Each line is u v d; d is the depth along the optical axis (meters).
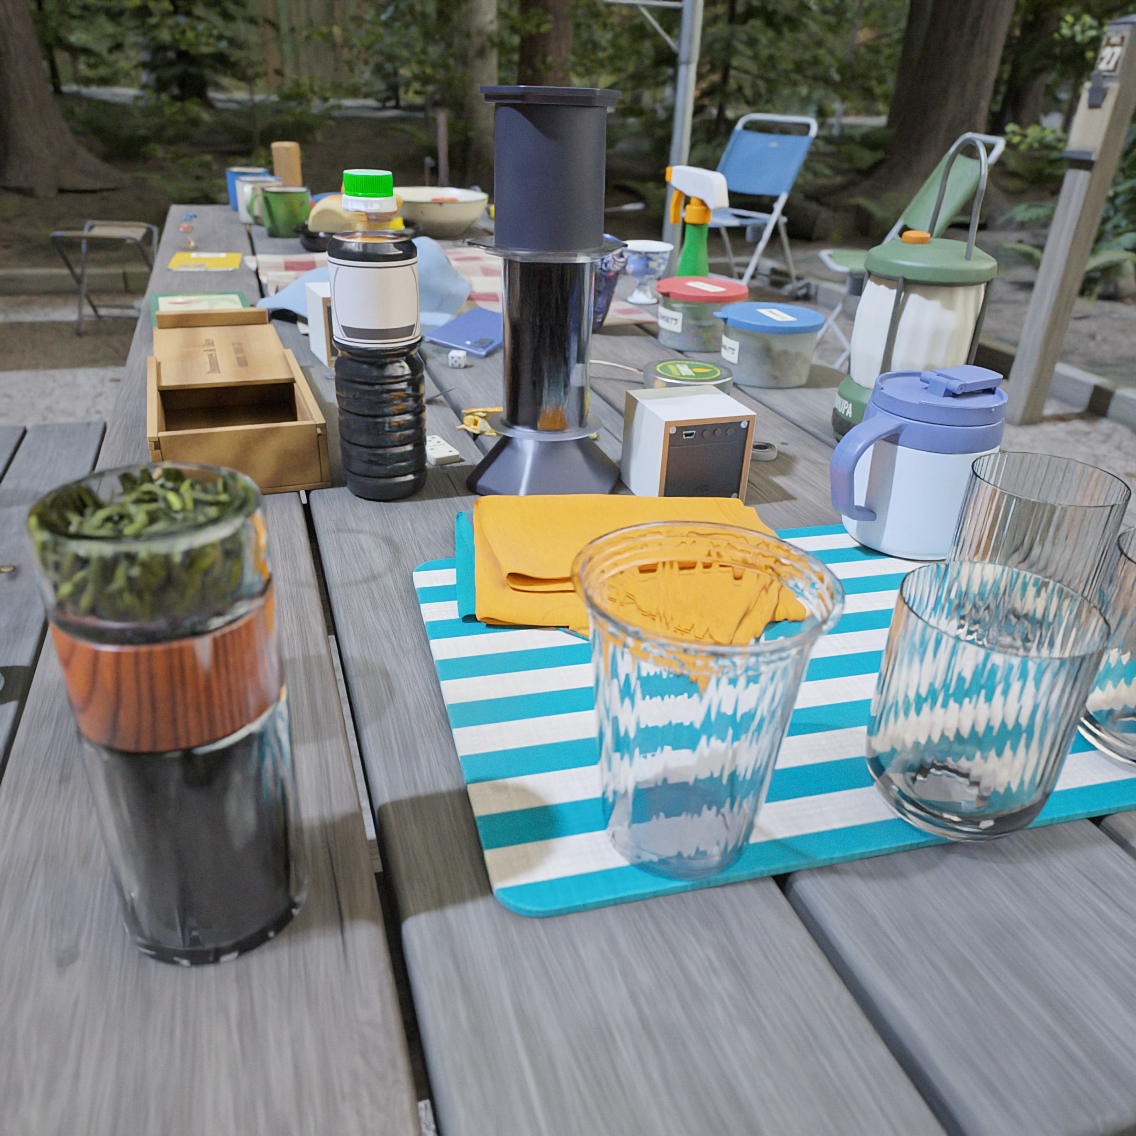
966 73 7.036
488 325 1.117
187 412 0.824
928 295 0.740
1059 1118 0.291
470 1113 0.284
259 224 1.681
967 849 0.391
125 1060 0.295
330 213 1.545
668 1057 0.303
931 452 0.582
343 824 0.389
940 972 0.336
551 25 6.003
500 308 1.260
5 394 3.150
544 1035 0.308
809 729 0.453
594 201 0.615
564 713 0.456
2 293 4.418
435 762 0.426
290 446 0.676
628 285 1.445
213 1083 0.290
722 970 0.333
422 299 1.184
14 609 1.117
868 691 0.483
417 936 0.341
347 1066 0.296
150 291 1.267
